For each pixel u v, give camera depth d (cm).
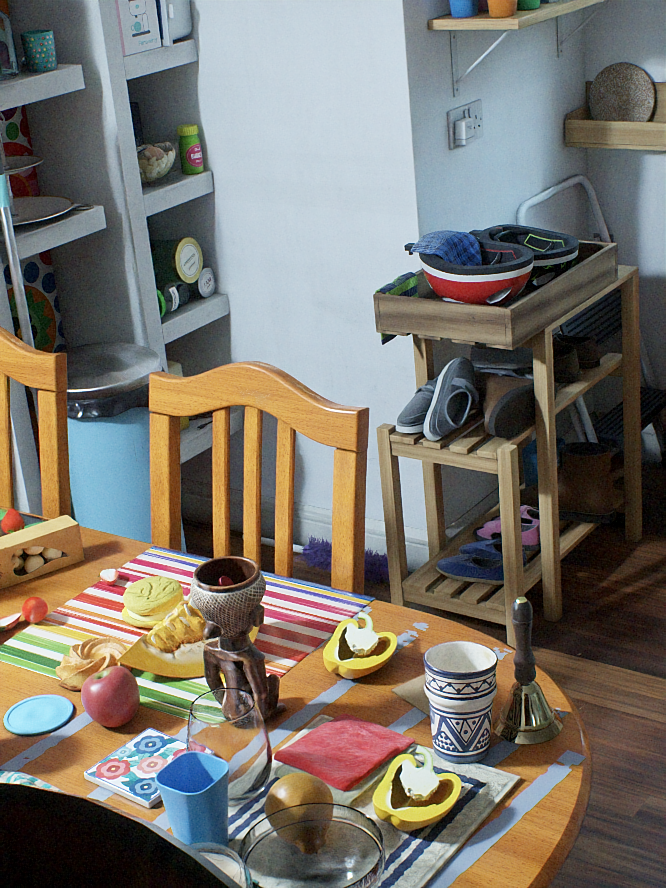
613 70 375.5
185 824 146.9
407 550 362.3
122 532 329.7
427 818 149.4
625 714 299.3
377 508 365.3
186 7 338.6
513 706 165.8
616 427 376.8
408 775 154.3
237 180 352.1
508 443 310.3
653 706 301.0
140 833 20.3
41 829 21.2
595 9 374.3
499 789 157.1
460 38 329.9
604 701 304.3
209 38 341.2
